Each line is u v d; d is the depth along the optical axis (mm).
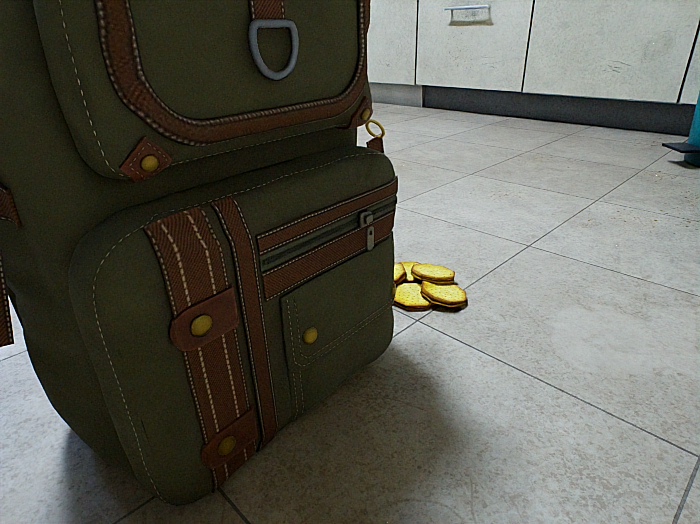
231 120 275
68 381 324
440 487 368
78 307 261
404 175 1148
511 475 376
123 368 274
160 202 286
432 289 610
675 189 999
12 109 229
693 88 1345
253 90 286
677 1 1304
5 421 444
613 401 446
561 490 363
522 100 1784
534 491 363
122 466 344
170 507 359
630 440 404
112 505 362
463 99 1961
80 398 330
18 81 226
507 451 397
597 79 1512
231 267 299
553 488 365
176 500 328
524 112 1795
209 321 288
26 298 296
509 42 1673
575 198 965
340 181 367
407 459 393
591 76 1522
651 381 470
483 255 737
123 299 253
